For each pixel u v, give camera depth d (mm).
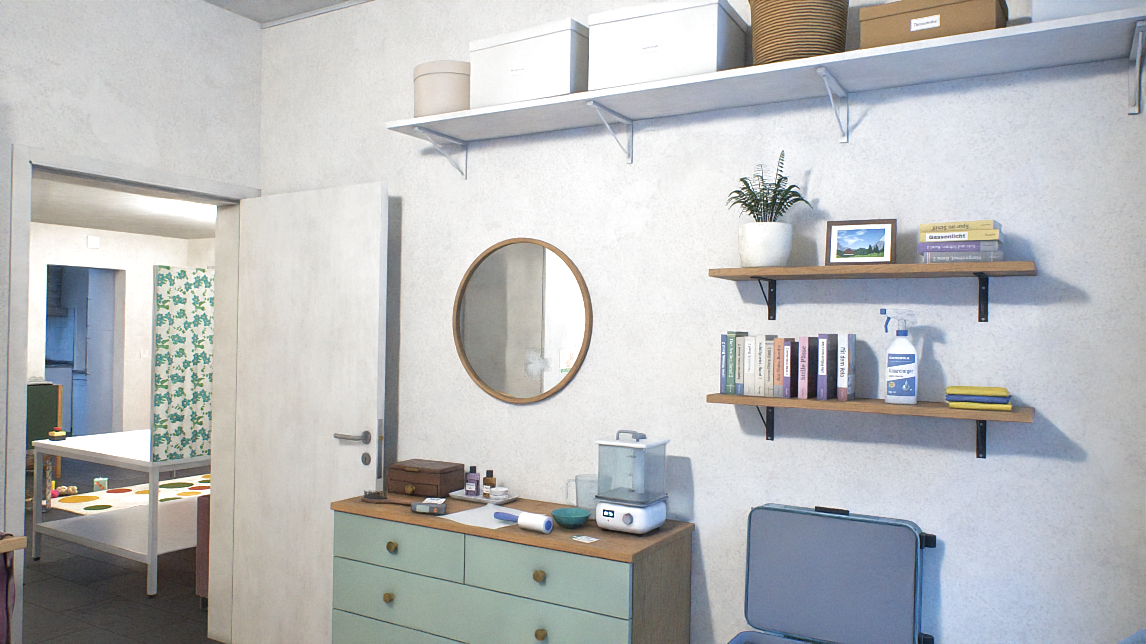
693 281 2753
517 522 2604
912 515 2395
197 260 9387
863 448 2467
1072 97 2204
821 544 2430
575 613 2424
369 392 3256
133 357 8944
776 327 2607
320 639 3404
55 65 3092
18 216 2976
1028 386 2248
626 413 2874
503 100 2778
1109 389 2153
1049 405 2222
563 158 3020
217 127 3684
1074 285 2196
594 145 2954
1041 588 2226
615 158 2910
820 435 2532
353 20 3577
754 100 2593
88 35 3194
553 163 3042
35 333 8089
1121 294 2143
